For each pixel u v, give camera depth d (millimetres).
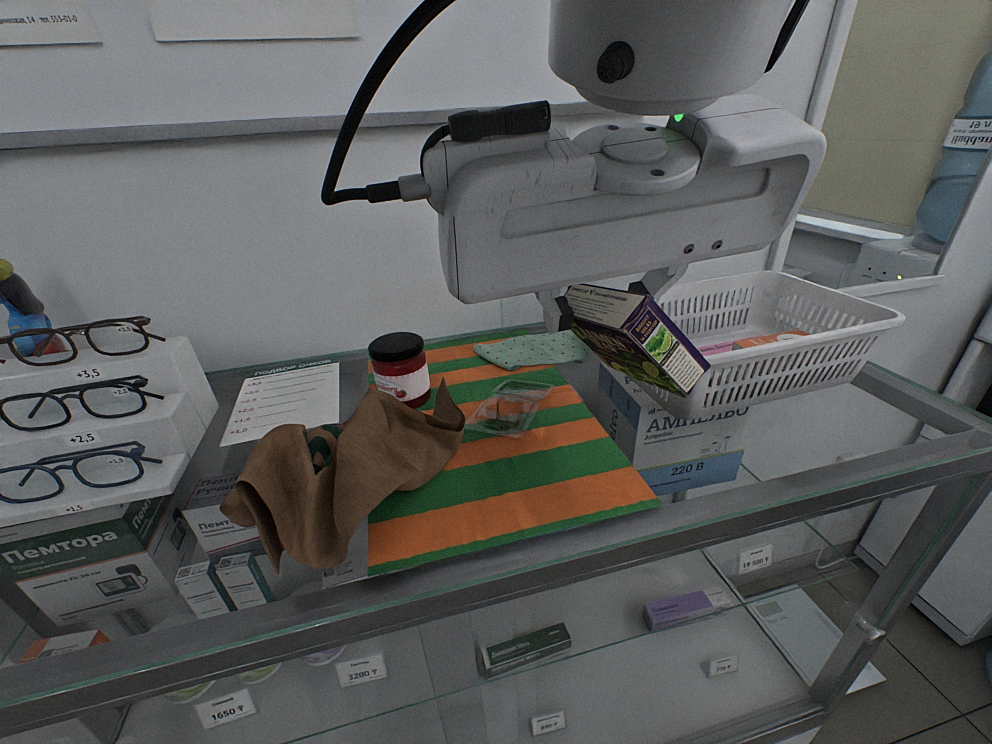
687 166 201
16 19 435
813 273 841
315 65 509
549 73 570
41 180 507
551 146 200
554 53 175
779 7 147
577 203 212
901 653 1191
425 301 689
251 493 329
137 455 417
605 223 222
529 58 557
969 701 1089
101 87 474
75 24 446
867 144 735
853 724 1061
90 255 553
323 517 359
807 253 815
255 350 662
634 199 218
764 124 207
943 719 1060
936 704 1087
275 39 489
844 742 1032
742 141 198
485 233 210
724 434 726
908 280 903
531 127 189
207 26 470
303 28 489
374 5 496
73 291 568
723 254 260
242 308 628
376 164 582
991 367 1072
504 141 193
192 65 483
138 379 477
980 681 1125
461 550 357
